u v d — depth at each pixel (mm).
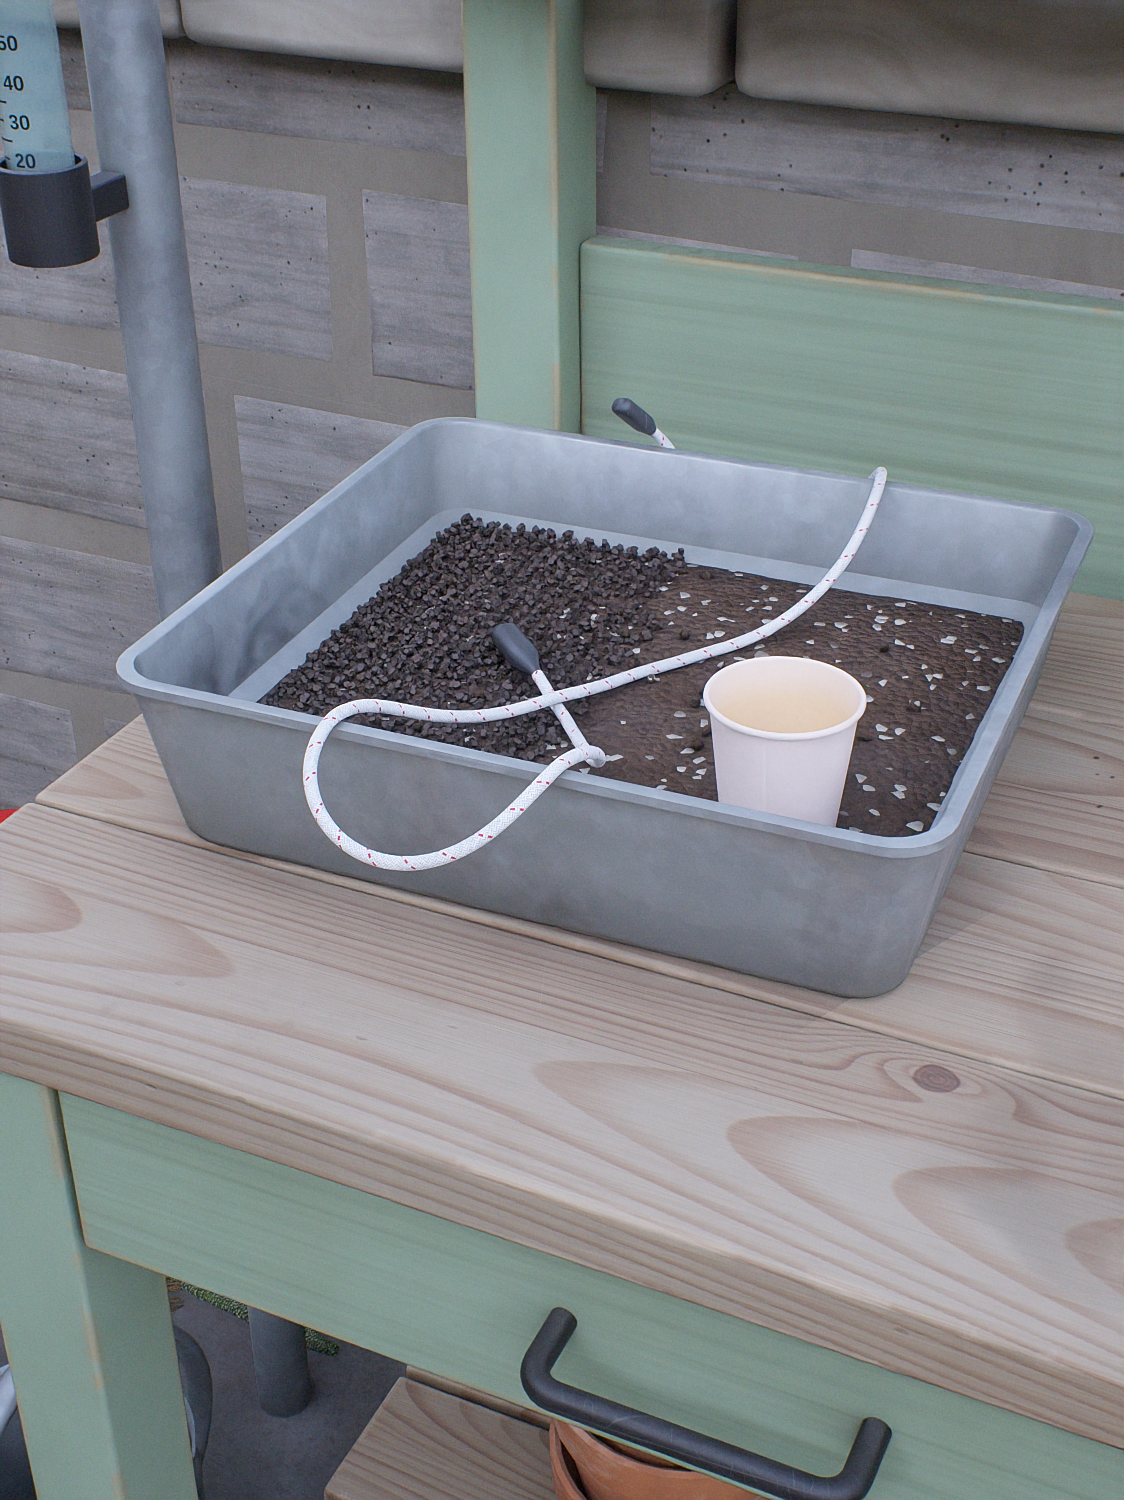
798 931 740
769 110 1086
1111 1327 618
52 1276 877
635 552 1004
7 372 1407
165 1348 949
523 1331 754
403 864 719
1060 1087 713
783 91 1041
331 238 1244
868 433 1092
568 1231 674
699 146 1112
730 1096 710
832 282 1059
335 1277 788
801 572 986
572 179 1088
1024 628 938
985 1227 655
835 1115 701
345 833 807
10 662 1549
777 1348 699
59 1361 908
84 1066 745
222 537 1399
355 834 805
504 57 1049
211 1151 783
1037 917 801
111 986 768
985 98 996
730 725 743
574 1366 751
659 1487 1051
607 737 852
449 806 773
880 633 931
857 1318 635
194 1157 790
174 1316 1760
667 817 730
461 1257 749
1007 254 1069
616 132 1130
